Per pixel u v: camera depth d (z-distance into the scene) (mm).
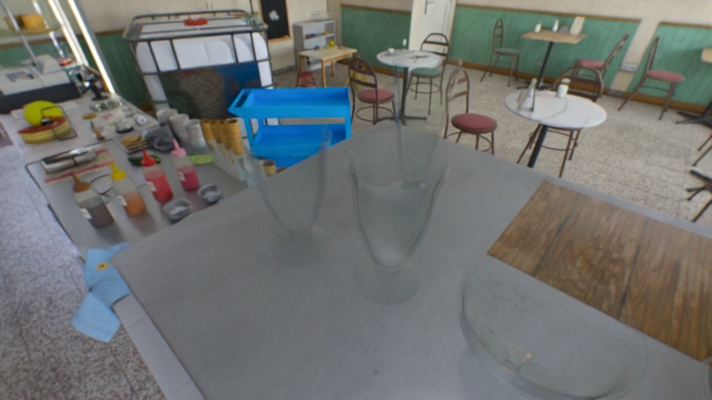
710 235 414
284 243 407
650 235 414
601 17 4359
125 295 896
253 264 379
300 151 2454
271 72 2883
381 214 451
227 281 360
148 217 1166
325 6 5731
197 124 1515
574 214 448
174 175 1386
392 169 544
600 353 293
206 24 2827
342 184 510
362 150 597
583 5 4446
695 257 384
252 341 304
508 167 548
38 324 1830
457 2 5496
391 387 271
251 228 429
